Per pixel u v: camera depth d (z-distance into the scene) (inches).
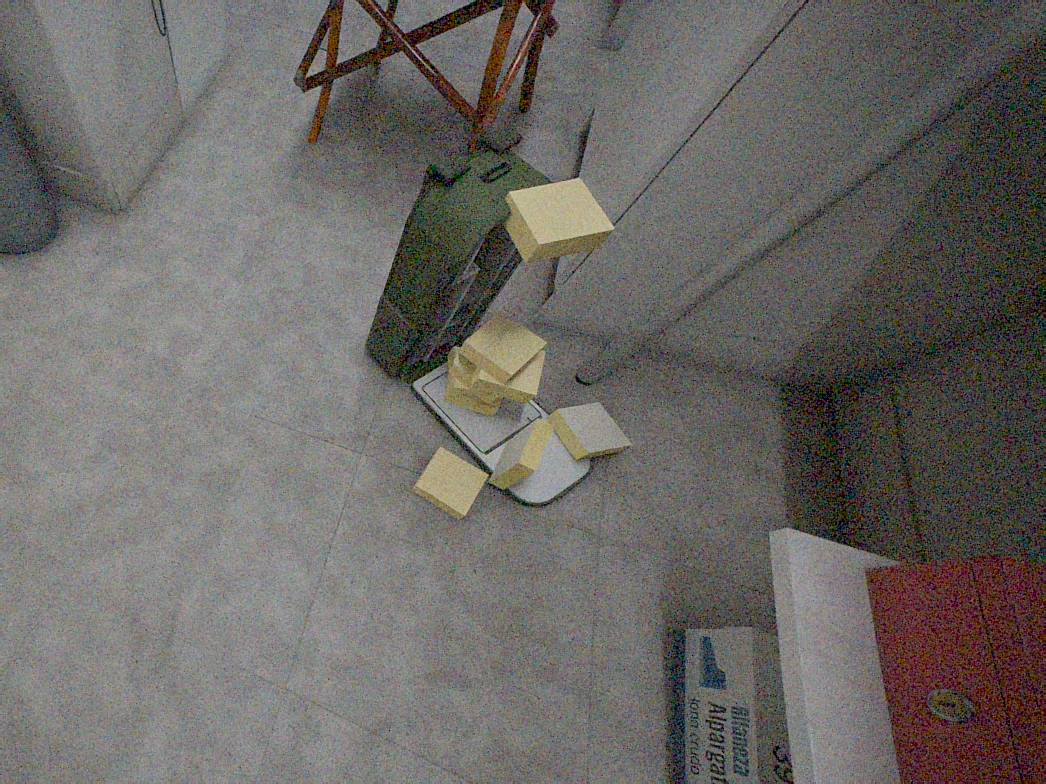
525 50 37.28
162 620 28.08
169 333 37.60
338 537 30.31
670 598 28.98
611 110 37.77
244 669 26.95
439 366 35.53
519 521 30.90
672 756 25.64
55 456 32.77
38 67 34.08
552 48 53.82
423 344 32.27
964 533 26.23
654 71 32.10
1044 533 23.67
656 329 29.23
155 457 32.78
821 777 15.50
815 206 21.65
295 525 30.64
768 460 32.88
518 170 24.57
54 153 40.41
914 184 24.06
